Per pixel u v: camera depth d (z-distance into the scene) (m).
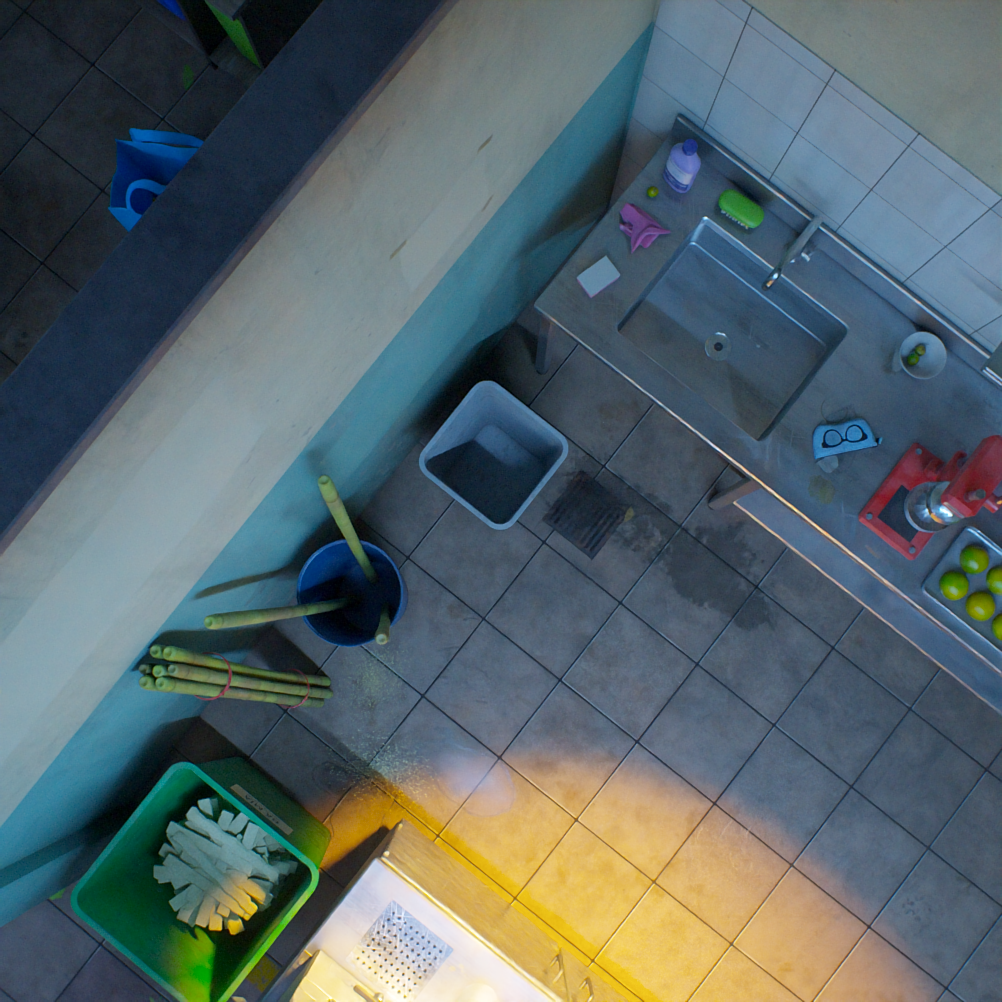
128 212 3.552
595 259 3.041
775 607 3.815
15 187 3.935
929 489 2.797
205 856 3.350
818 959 3.723
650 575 3.824
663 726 3.785
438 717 3.789
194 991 3.177
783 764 3.774
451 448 3.656
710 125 2.910
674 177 2.987
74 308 1.516
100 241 3.919
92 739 2.729
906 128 2.348
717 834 3.757
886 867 3.747
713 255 3.243
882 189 2.611
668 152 3.064
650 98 3.007
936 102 2.214
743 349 3.227
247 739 3.784
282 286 1.794
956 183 2.391
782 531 3.609
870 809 3.762
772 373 3.222
